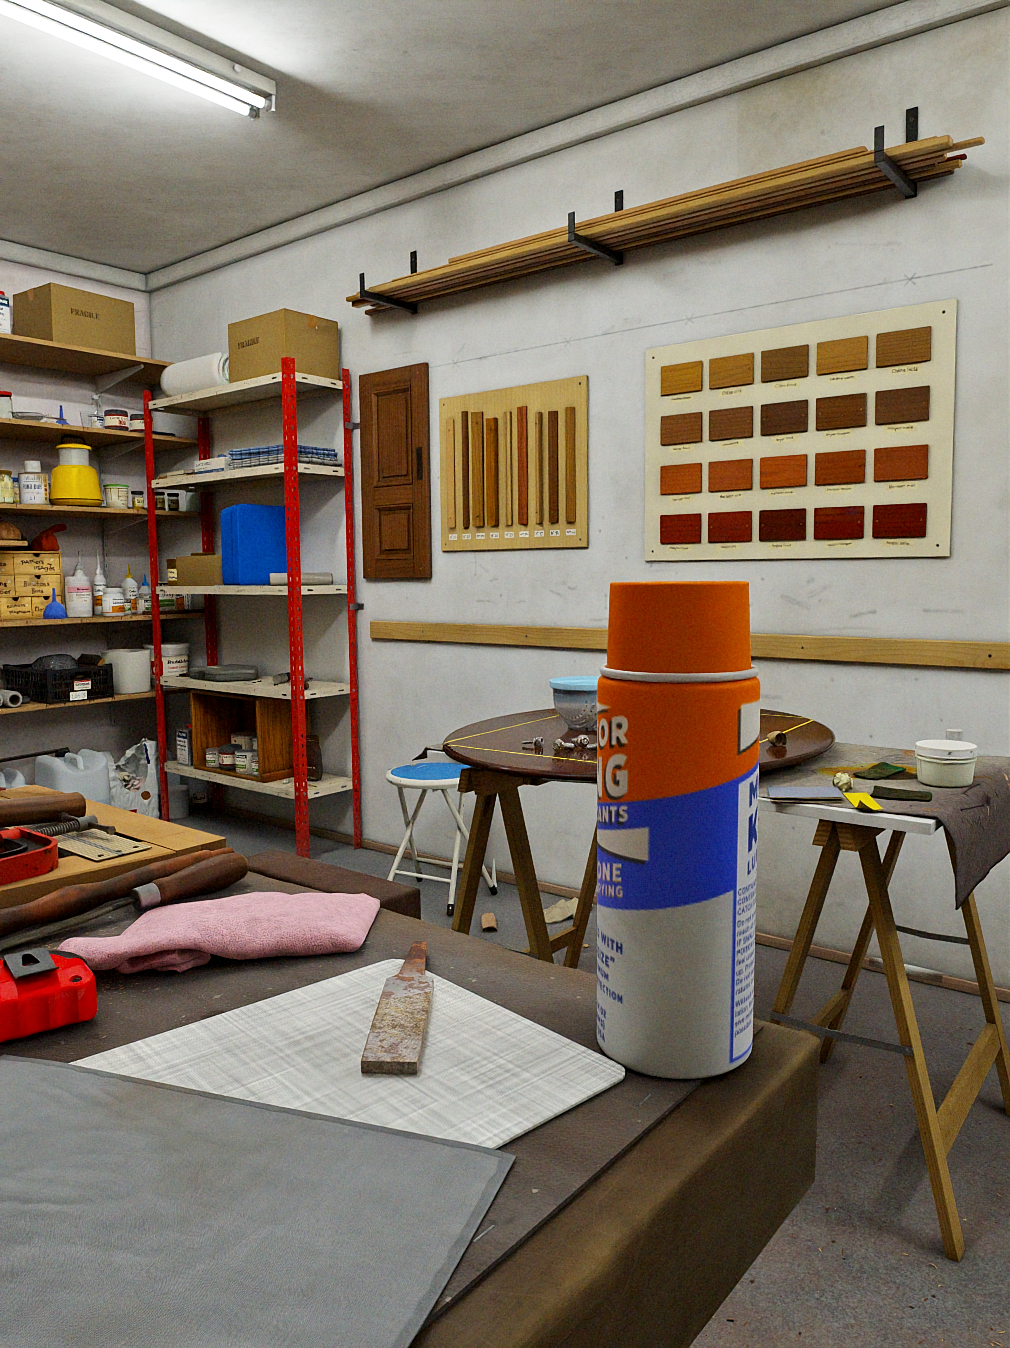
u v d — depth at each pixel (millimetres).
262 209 3805
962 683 2511
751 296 2776
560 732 2036
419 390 3581
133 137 3143
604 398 3115
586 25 2527
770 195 2545
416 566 3668
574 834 3344
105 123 3037
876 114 2512
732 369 2814
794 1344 1385
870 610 2645
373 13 2460
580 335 3150
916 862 2625
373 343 3742
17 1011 508
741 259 2784
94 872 757
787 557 2769
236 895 759
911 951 2653
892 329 2531
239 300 4234
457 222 3429
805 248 2665
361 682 3951
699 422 2894
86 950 589
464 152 3309
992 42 2324
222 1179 391
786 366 2712
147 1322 314
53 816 871
